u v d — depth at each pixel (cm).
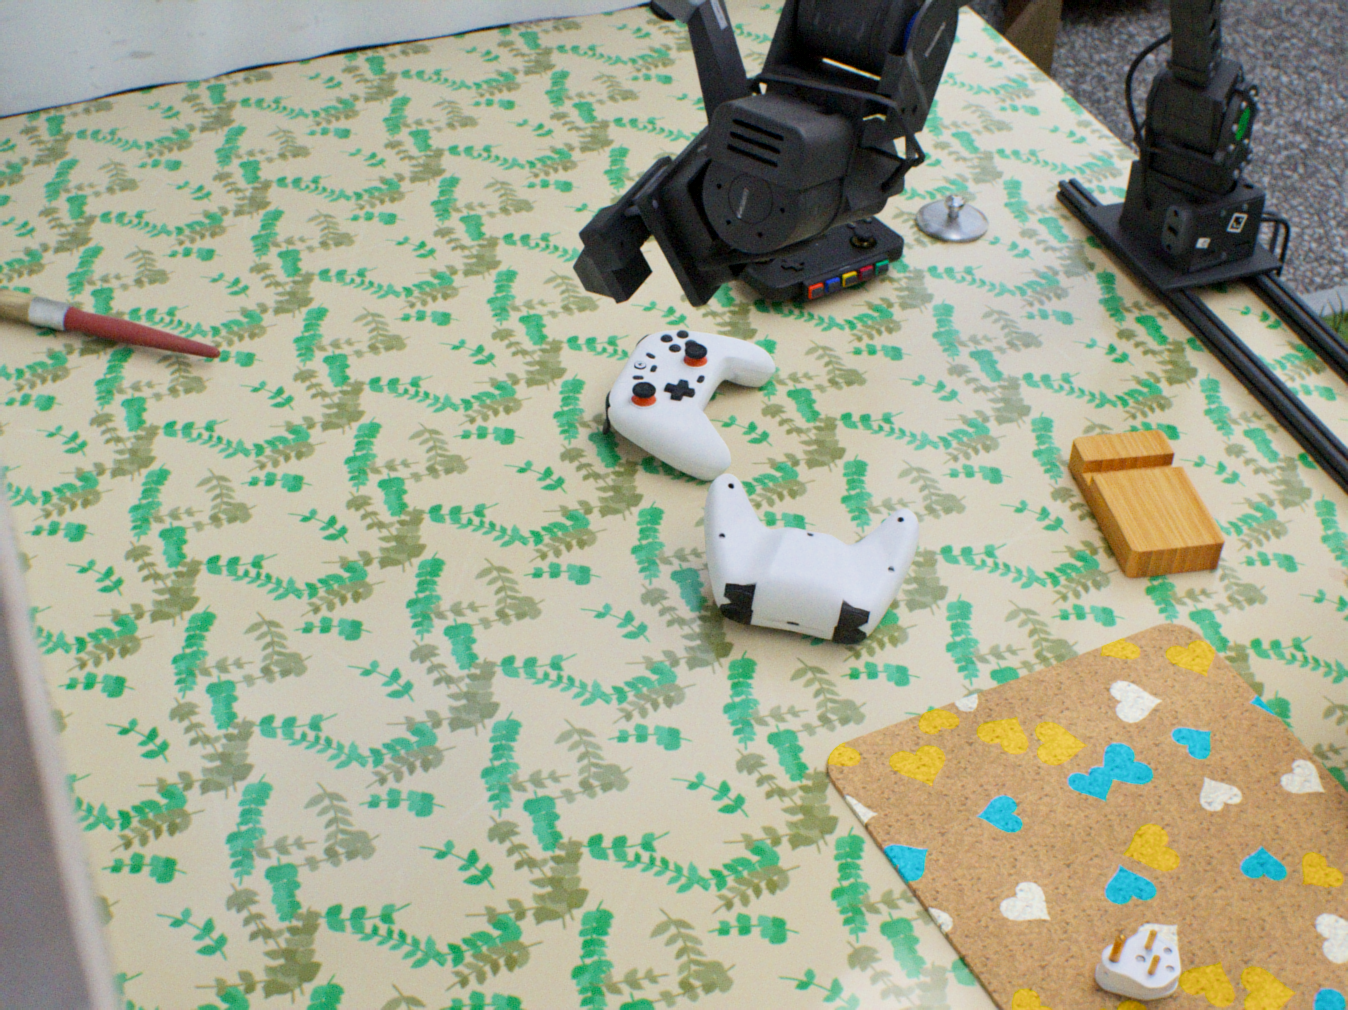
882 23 96.6
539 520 145.1
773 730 129.8
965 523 146.5
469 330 163.2
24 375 156.8
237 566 140.1
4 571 23.7
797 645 136.0
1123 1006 112.6
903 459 152.1
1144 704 132.0
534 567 141.2
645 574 141.0
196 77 195.9
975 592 140.7
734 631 136.9
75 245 171.9
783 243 97.5
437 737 128.2
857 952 116.0
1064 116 196.2
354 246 172.5
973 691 133.1
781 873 120.5
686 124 191.1
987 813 124.2
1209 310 166.4
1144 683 133.5
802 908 118.5
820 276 166.1
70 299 165.3
